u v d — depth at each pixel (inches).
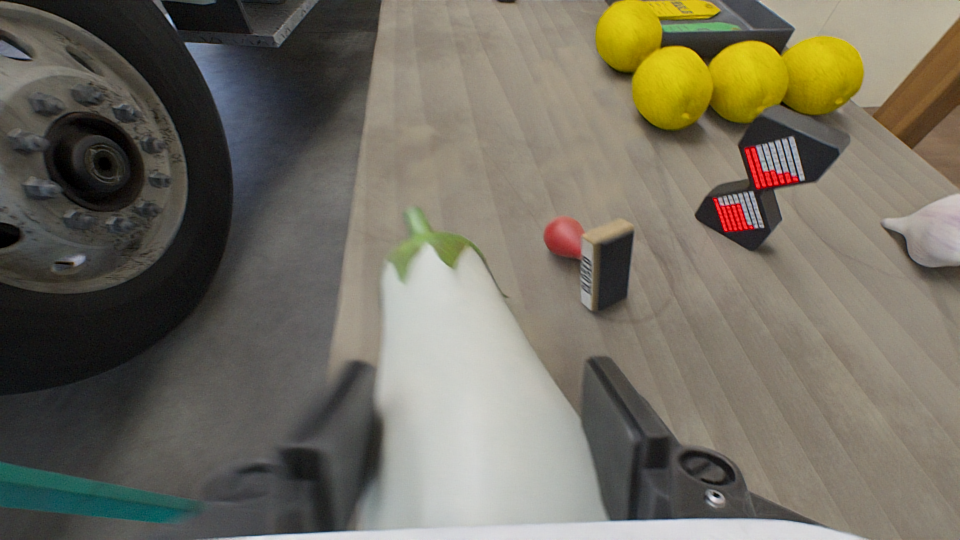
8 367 30.11
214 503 2.48
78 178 33.01
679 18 23.46
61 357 33.62
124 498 21.44
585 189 14.39
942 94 15.90
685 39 19.91
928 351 10.81
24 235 30.49
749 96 15.37
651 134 16.60
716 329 11.03
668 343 10.72
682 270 12.26
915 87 16.67
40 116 30.16
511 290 11.61
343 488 3.37
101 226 35.25
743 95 15.44
